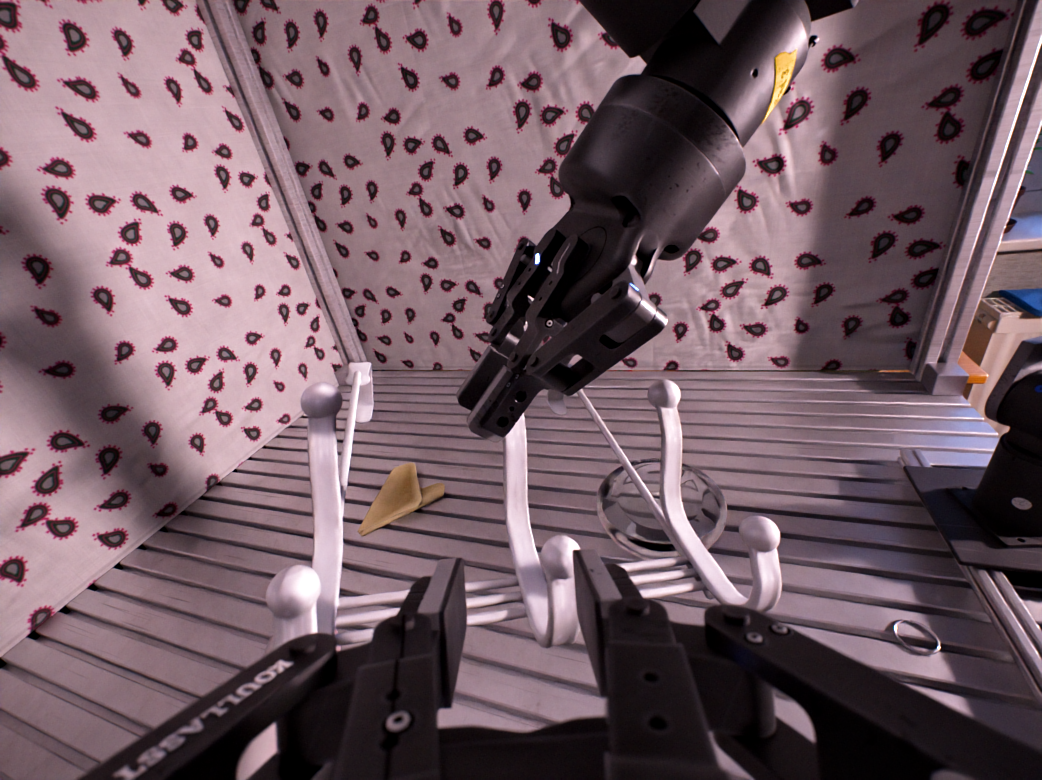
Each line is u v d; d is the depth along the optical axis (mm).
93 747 430
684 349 829
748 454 627
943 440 581
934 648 390
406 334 1022
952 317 644
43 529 578
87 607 589
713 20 172
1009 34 508
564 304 206
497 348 246
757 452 622
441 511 632
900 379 709
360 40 733
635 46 189
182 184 731
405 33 707
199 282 759
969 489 473
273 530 675
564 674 413
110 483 645
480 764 58
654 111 178
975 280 606
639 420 738
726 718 83
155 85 692
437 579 119
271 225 889
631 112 182
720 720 83
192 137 745
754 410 705
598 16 187
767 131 626
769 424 670
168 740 65
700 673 85
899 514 498
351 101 789
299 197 908
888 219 634
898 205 622
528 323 215
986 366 1124
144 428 685
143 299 681
